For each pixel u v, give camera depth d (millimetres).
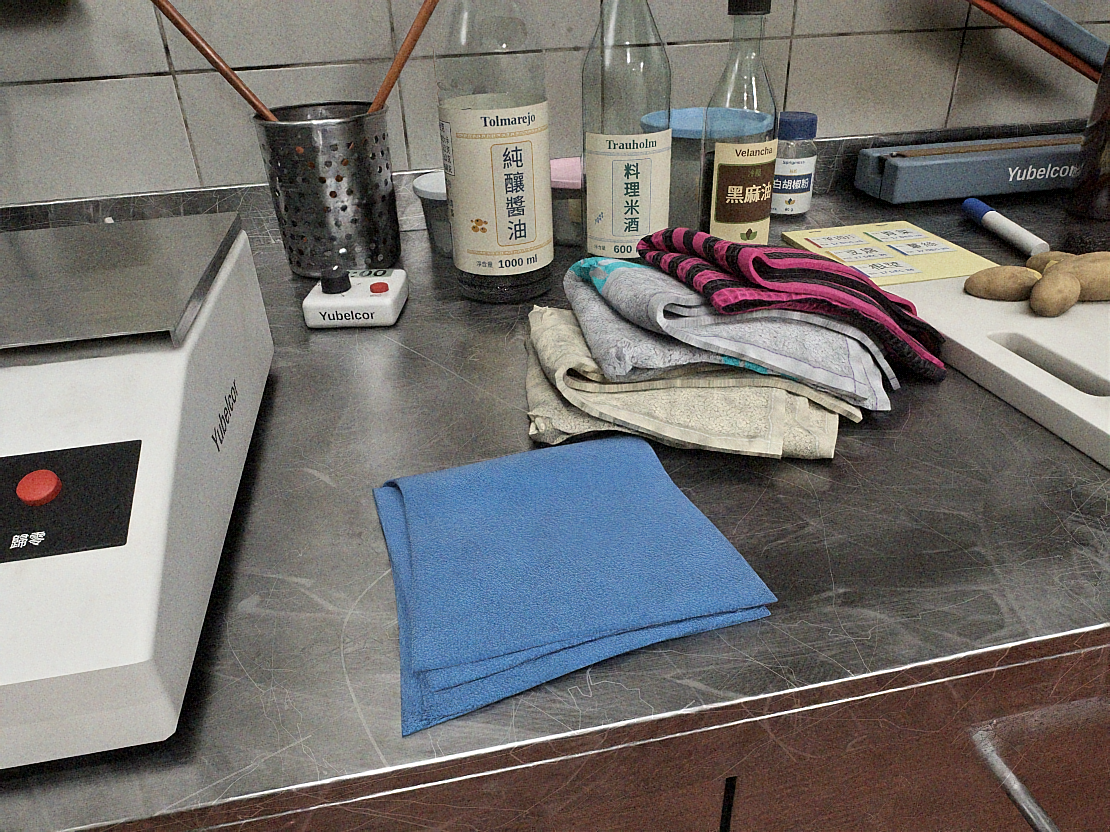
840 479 398
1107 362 461
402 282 616
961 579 332
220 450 365
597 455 403
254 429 463
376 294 584
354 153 636
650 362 420
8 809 253
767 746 299
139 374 322
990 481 392
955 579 332
